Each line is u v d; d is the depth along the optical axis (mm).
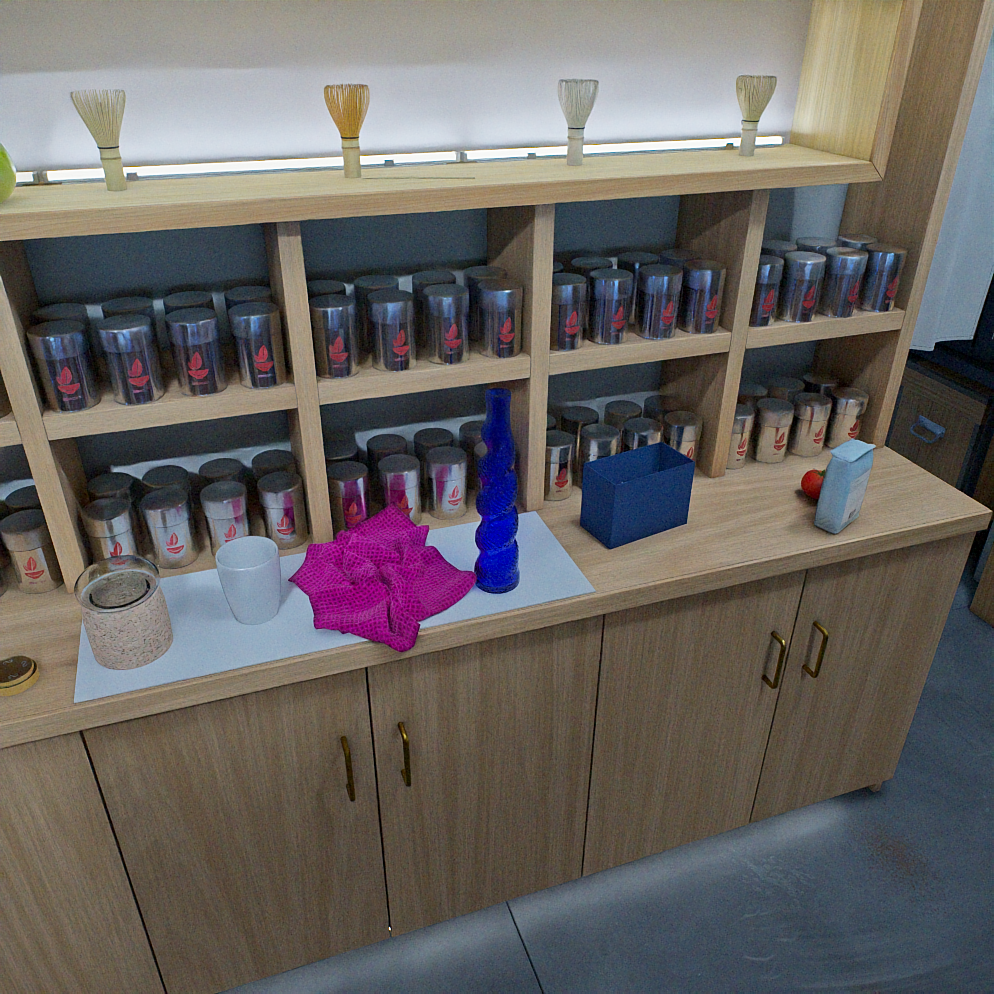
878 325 1497
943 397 2408
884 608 1500
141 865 1209
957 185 1551
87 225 969
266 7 1098
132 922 1256
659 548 1341
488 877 1489
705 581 1292
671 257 1407
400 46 1171
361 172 1177
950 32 1328
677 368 1582
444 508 1399
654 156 1311
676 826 1607
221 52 1105
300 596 1224
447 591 1212
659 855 1692
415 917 1475
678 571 1287
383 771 1280
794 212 1573
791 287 1420
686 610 1332
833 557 1364
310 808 1266
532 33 1220
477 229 1390
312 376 1196
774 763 1616
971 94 1334
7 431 1096
